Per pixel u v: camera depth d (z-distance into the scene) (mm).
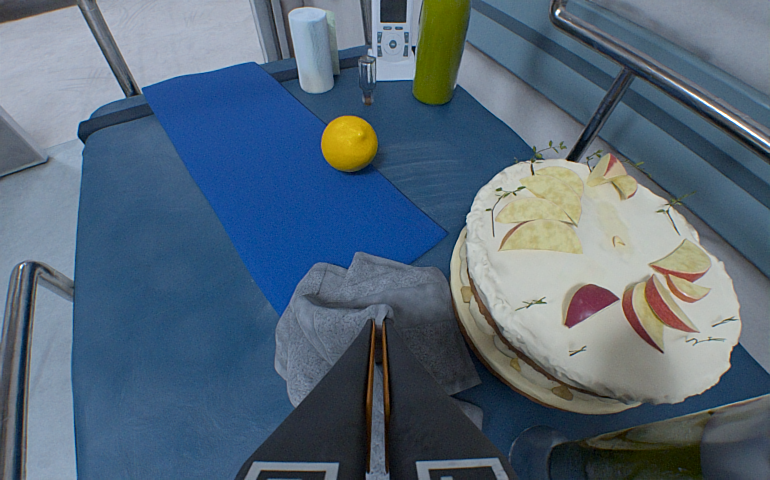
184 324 246
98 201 314
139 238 290
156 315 248
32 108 1633
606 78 421
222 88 435
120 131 378
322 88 444
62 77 1836
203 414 211
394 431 74
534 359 177
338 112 424
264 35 1542
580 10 414
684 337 181
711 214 369
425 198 343
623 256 215
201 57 2029
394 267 276
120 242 286
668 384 164
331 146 306
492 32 565
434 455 60
